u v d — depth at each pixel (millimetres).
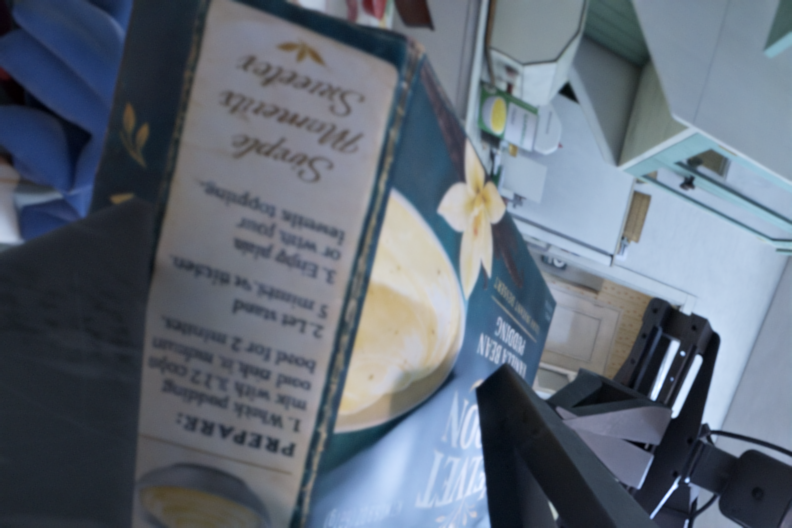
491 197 93
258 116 58
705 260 2948
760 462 286
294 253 60
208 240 59
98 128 201
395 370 75
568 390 205
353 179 61
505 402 100
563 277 4250
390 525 89
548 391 3227
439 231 77
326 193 60
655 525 101
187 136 58
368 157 61
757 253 3026
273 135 59
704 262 2952
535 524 101
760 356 3214
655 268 2881
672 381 280
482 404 102
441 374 91
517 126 888
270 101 58
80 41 186
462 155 78
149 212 53
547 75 900
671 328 266
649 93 1317
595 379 230
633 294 4523
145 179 58
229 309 60
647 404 221
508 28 803
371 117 60
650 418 225
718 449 299
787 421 2808
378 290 66
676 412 3392
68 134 207
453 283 86
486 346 109
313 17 58
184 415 61
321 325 62
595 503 90
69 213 220
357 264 62
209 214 59
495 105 863
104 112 199
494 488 101
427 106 65
